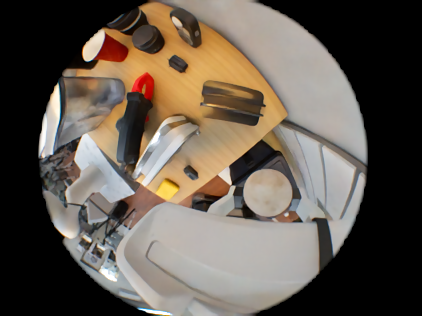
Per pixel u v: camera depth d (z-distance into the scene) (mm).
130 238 58
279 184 74
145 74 184
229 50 179
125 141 179
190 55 191
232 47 174
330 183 166
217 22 122
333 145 123
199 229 67
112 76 206
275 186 75
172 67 206
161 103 252
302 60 78
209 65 202
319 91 92
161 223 77
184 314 1219
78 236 1617
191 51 186
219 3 67
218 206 92
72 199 258
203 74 214
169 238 63
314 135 175
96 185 415
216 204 95
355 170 70
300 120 205
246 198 92
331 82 60
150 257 51
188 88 232
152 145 165
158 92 238
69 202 245
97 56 105
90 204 951
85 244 903
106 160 410
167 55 190
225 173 637
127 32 116
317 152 174
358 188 64
